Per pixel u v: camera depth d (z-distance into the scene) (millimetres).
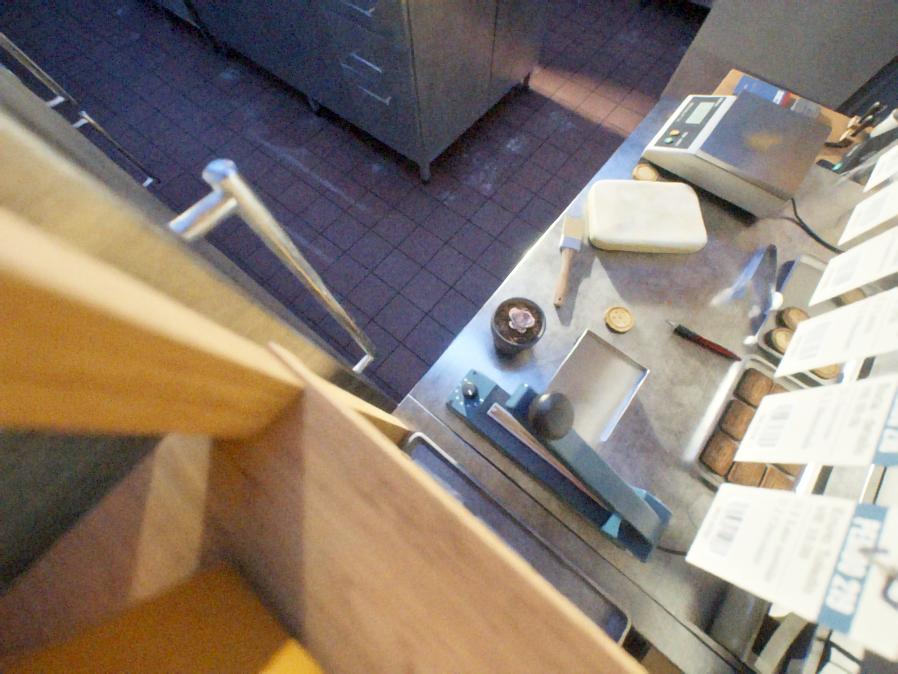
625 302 602
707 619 439
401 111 1485
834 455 221
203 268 196
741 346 571
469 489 494
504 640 123
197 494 141
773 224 660
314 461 145
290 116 2055
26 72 2217
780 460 254
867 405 224
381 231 1749
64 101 890
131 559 133
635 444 516
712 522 270
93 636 77
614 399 491
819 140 635
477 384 492
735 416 521
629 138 744
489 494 475
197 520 137
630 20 2378
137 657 80
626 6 2437
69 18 2427
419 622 125
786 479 489
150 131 2018
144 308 83
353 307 1595
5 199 119
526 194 1830
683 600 446
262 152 1954
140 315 76
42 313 59
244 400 124
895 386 216
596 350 518
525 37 1726
